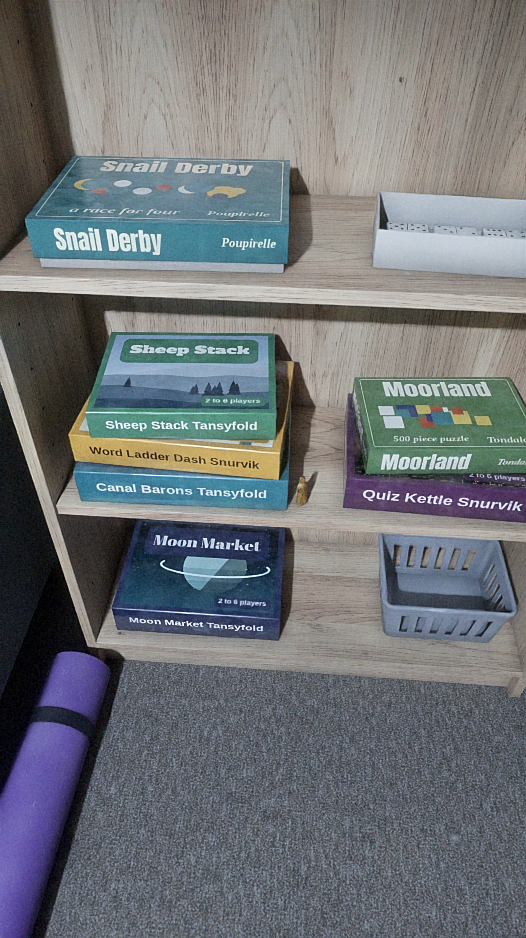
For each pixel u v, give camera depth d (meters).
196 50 0.752
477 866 0.980
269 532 1.263
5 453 0.951
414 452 0.859
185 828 1.016
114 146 0.831
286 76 0.763
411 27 0.721
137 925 0.922
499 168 0.816
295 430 1.048
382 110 0.780
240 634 1.158
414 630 1.149
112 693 1.181
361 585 1.257
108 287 0.677
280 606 1.137
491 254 0.668
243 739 1.121
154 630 1.170
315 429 1.050
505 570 1.148
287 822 1.023
